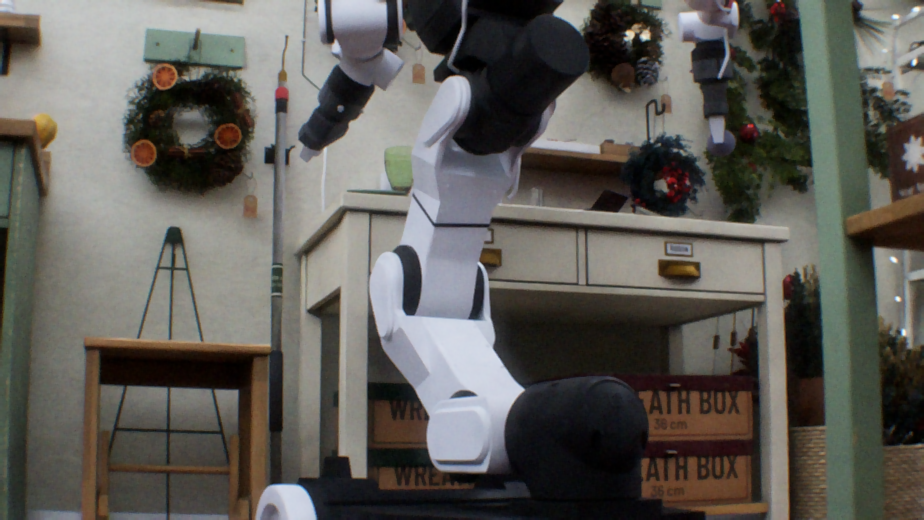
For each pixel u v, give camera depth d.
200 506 2.383
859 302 0.962
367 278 2.050
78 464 2.309
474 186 1.843
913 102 3.266
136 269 2.424
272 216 2.548
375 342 2.580
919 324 3.126
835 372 0.965
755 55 3.084
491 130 1.742
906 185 0.984
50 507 2.272
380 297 1.884
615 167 2.768
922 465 2.502
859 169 0.988
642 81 2.846
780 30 2.913
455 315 1.908
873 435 0.945
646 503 1.427
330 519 1.680
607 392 1.439
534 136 1.810
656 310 2.466
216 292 2.476
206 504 2.388
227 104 2.500
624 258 2.238
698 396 2.277
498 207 2.144
